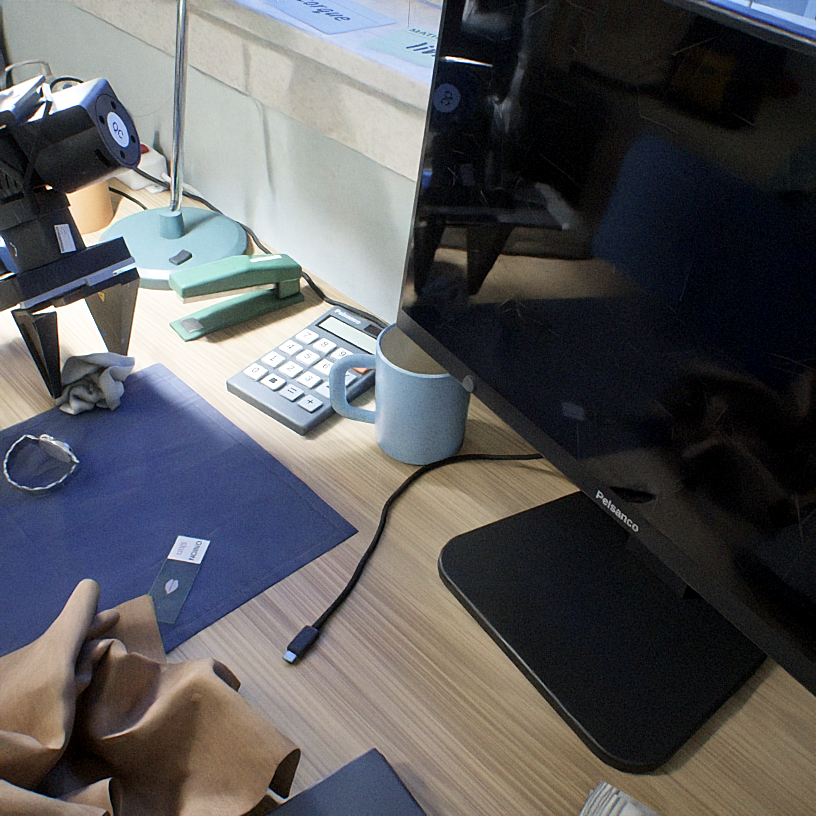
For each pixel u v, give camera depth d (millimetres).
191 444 753
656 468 529
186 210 1024
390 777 515
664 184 473
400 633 620
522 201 565
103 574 641
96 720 513
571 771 549
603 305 531
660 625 623
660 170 473
